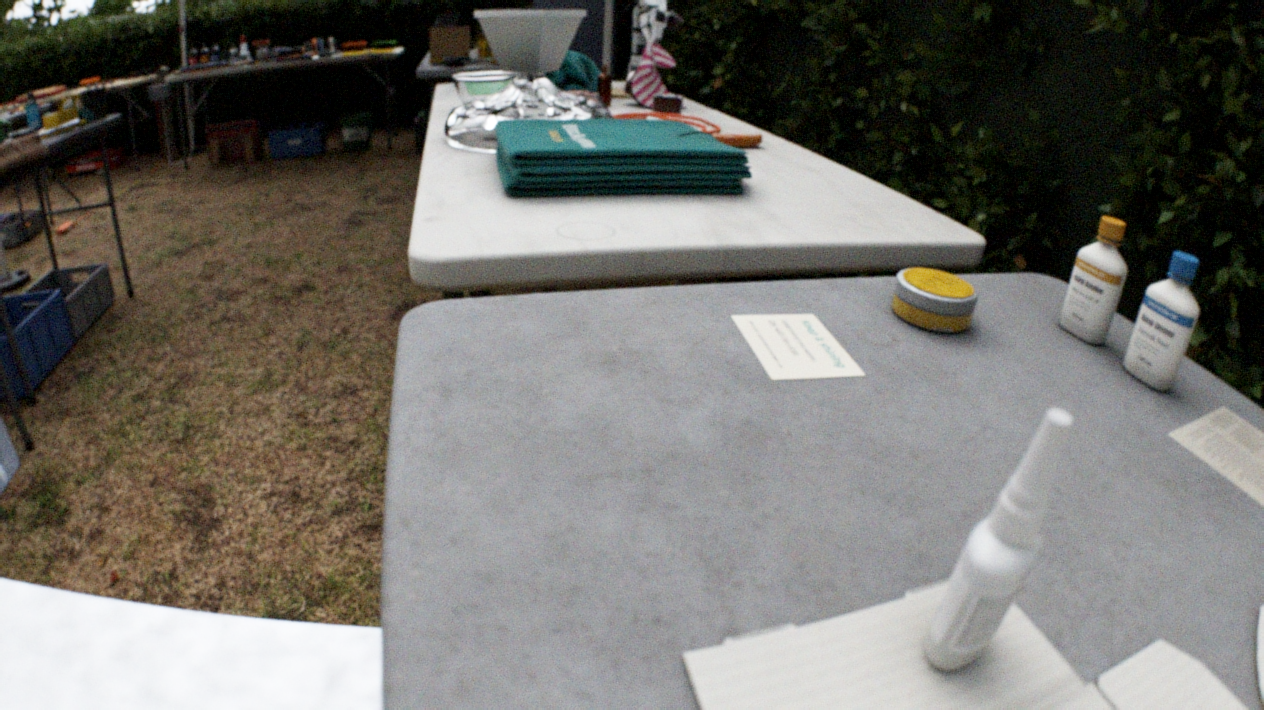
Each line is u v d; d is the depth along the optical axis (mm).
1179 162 700
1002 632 265
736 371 481
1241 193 605
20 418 1320
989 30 1096
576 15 1151
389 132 4642
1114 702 221
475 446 385
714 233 764
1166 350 467
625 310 564
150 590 1067
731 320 557
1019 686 237
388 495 341
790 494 361
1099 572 298
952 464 388
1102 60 857
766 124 1954
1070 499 355
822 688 244
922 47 1183
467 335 509
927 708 232
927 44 1181
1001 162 1069
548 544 318
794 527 337
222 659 377
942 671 248
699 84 2370
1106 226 524
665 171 897
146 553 1152
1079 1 706
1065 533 328
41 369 1655
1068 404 458
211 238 2873
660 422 419
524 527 328
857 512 348
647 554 316
